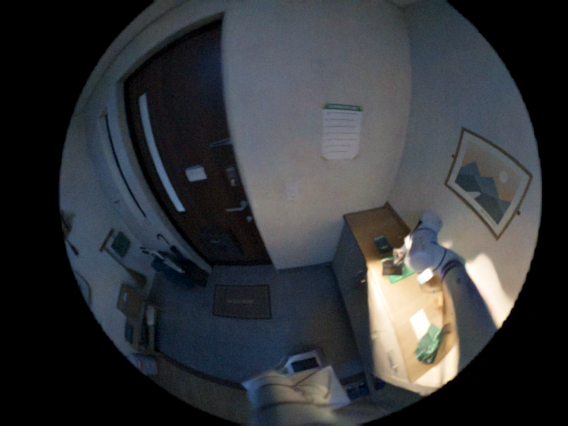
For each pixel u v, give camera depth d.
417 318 0.309
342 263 1.088
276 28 0.298
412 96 0.522
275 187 0.780
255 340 0.754
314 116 0.587
